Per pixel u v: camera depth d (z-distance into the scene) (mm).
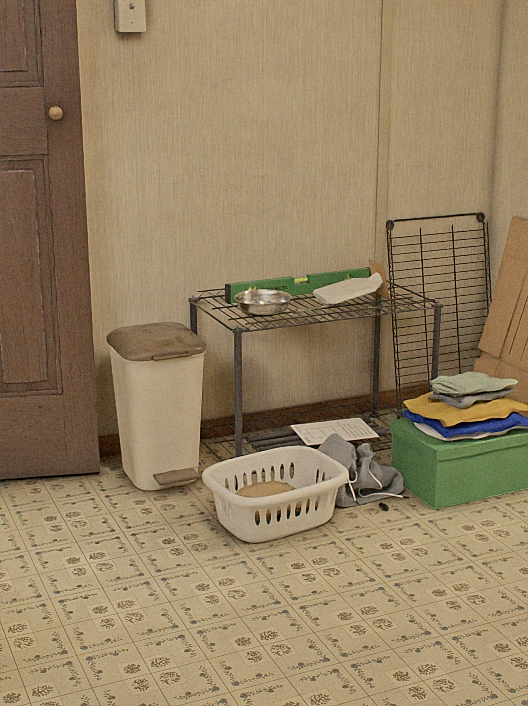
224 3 2772
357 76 2986
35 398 2760
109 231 2818
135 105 2752
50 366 2753
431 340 3343
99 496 2741
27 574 2362
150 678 1995
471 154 3211
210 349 3037
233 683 1981
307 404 3214
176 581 2335
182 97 2797
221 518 2562
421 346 3334
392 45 3003
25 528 2571
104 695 1945
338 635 2133
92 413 2802
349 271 3012
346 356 3231
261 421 3165
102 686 1971
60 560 2422
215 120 2852
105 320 2883
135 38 2703
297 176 2996
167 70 2760
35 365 2738
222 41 2798
